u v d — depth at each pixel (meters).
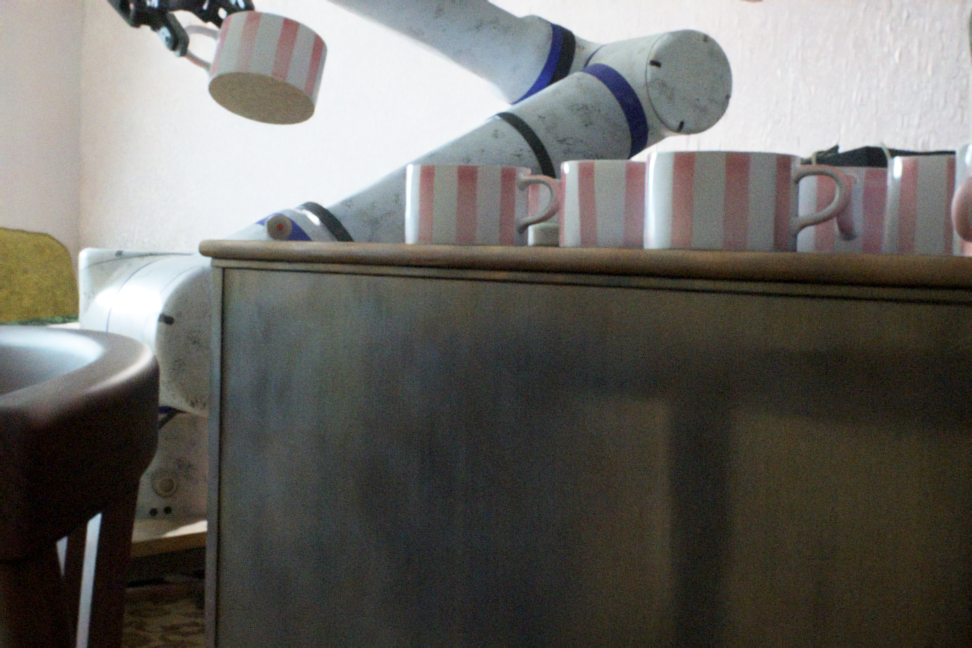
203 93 4.355
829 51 2.714
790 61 2.780
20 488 0.650
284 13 4.036
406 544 1.117
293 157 4.009
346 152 3.829
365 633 1.157
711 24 2.921
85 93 4.914
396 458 1.126
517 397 1.024
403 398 1.119
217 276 1.313
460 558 1.071
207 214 4.344
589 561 0.973
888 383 0.803
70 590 1.022
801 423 0.846
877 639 0.809
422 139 3.597
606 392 0.961
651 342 0.931
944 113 2.540
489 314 1.045
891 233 0.960
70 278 4.513
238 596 1.294
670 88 1.734
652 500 0.932
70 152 4.927
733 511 0.883
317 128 3.925
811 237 1.080
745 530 0.877
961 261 0.763
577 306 0.980
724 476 0.888
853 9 2.675
